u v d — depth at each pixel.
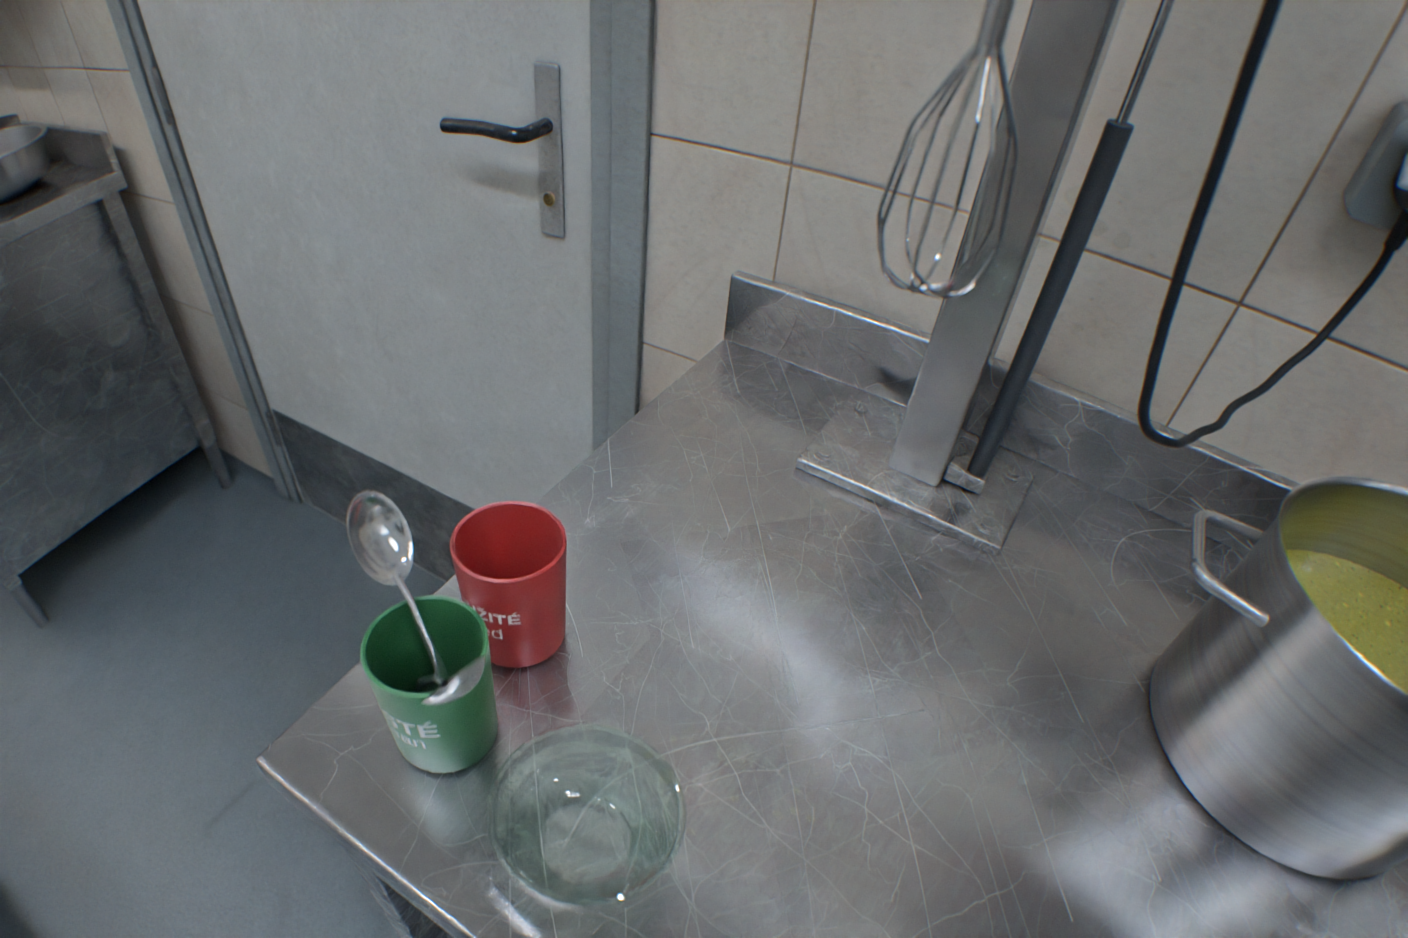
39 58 1.390
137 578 1.915
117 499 1.872
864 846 0.486
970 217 0.503
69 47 1.302
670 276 0.896
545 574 0.512
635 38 0.704
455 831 0.510
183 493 2.112
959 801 0.500
